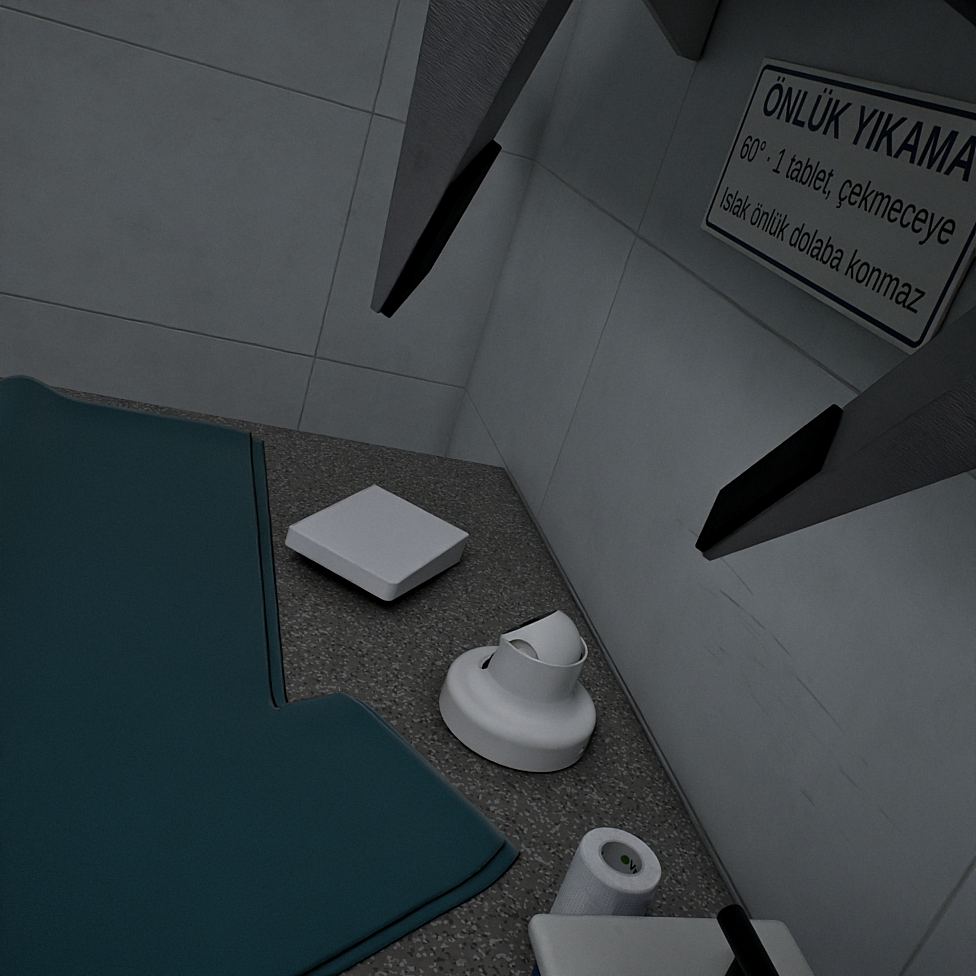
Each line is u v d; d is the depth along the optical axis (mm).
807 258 674
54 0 1059
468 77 136
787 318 692
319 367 1305
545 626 689
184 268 1212
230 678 671
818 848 581
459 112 141
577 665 692
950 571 522
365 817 594
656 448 836
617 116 1022
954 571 520
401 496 1013
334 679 719
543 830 644
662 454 825
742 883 641
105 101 1112
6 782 540
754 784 645
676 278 851
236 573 784
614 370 935
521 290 1211
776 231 714
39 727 582
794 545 646
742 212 760
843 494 158
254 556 816
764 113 753
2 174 1122
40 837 515
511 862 606
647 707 784
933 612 528
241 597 758
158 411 1022
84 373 1242
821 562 618
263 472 966
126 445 916
